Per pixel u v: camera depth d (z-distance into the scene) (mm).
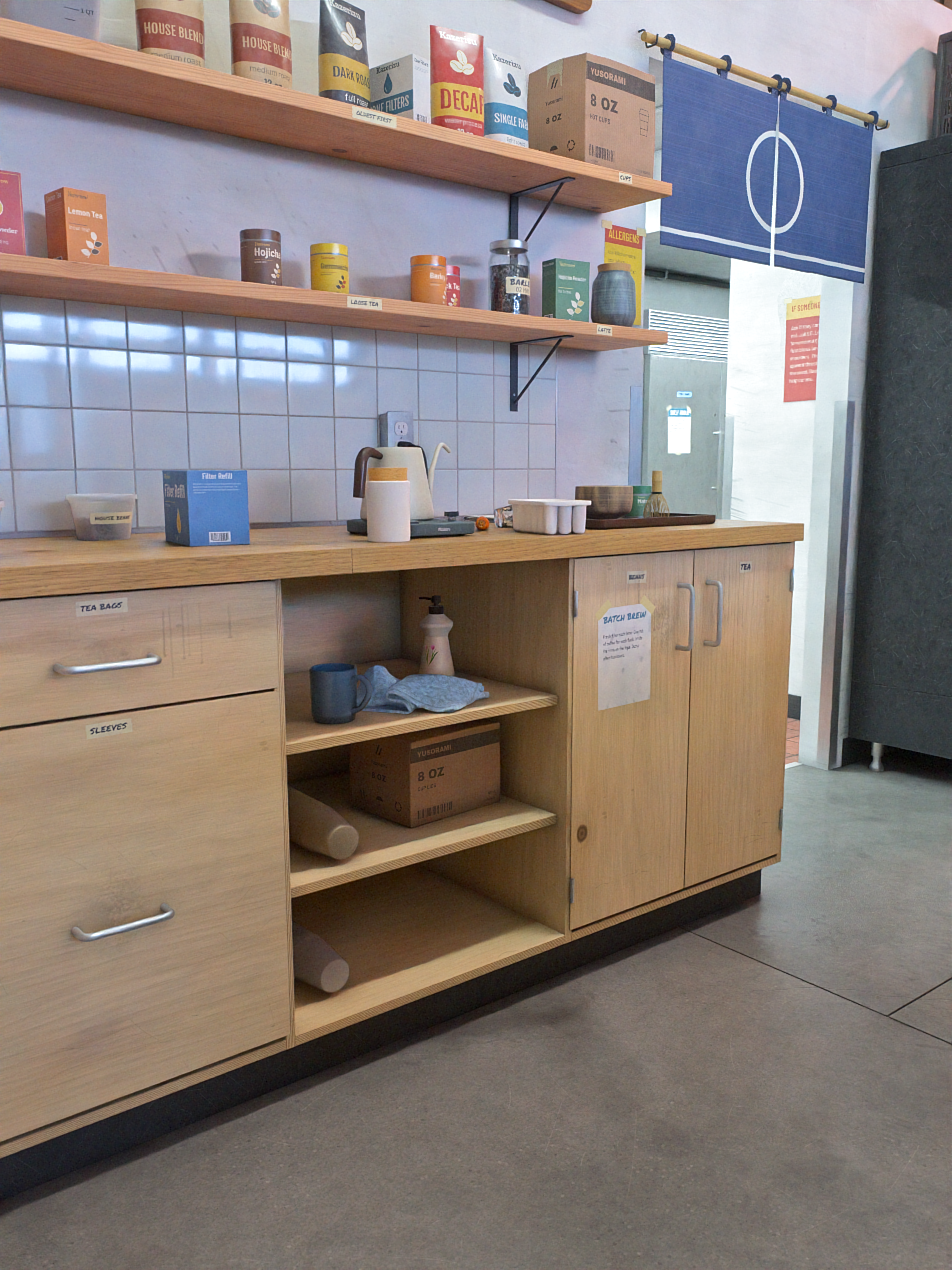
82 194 1769
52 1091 1491
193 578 1506
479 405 2531
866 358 3524
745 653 2364
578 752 2069
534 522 2020
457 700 1937
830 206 3226
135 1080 1568
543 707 2094
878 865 2803
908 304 3373
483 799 2138
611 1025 1999
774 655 2433
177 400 2067
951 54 3462
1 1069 1442
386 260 2328
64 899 1467
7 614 1374
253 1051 1693
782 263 3112
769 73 3044
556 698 2055
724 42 2912
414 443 2428
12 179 1695
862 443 3571
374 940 2090
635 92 2448
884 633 3555
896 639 3523
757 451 4459
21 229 1712
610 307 2554
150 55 1735
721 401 7022
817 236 3204
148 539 1873
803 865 2804
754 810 2459
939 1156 1617
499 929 2140
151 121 1976
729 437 4561
